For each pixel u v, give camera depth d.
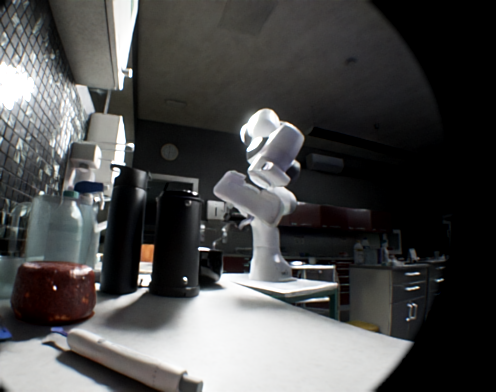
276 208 0.567
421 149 4.225
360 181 4.861
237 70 2.805
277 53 2.480
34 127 0.490
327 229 4.269
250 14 2.038
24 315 0.214
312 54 2.428
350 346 0.200
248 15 2.051
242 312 0.333
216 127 4.214
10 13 0.311
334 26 2.029
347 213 4.198
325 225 4.038
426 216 4.441
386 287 1.762
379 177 5.025
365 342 0.206
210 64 2.738
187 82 3.085
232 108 3.610
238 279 0.962
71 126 0.738
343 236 4.466
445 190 4.003
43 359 0.151
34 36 0.415
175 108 3.702
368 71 2.530
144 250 1.100
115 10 0.488
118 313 0.291
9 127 0.394
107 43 0.569
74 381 0.130
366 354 0.177
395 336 1.642
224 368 0.165
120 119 0.992
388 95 2.877
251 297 0.448
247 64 2.692
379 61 2.339
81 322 0.242
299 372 0.157
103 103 1.171
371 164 5.046
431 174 4.381
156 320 0.276
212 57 2.626
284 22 2.082
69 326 0.225
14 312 0.222
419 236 4.561
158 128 4.111
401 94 2.796
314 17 1.975
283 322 0.287
